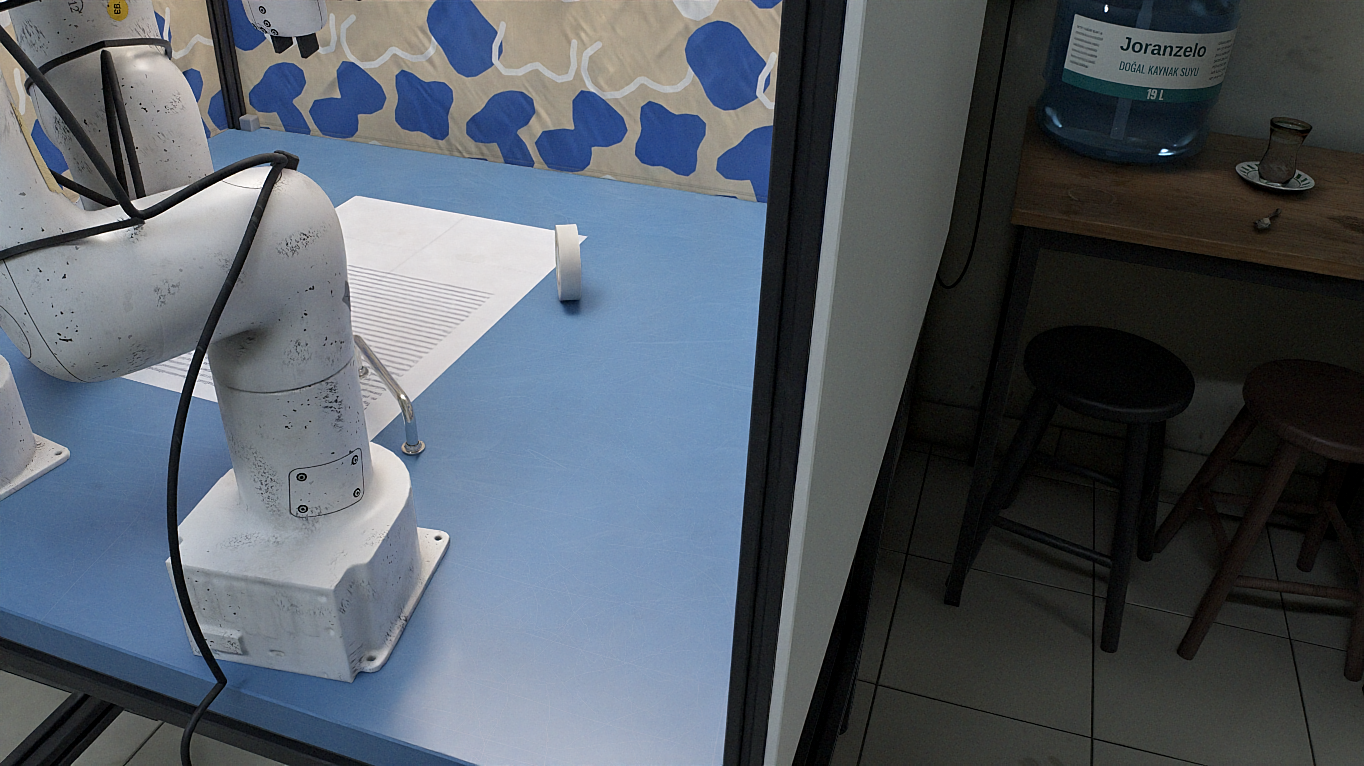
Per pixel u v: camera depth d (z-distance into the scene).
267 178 0.540
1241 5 1.686
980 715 1.649
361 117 1.389
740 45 1.186
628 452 0.836
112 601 0.678
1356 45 1.660
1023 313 1.547
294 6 0.848
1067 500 2.118
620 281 1.085
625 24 1.215
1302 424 1.572
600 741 0.600
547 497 0.786
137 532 0.736
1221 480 2.101
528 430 0.857
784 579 0.445
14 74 1.106
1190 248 1.403
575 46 1.247
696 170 1.278
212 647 0.628
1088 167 1.605
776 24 1.161
